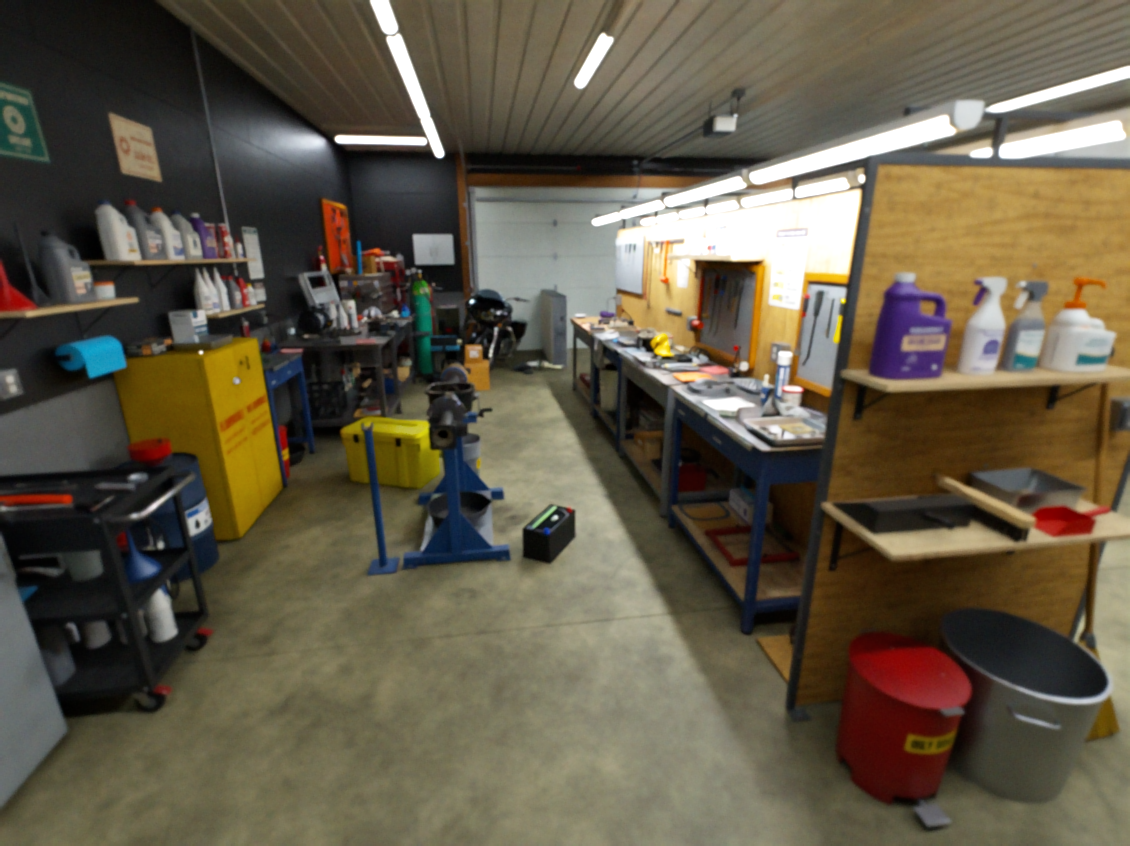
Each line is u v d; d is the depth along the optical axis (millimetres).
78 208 2683
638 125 6872
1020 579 2000
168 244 3161
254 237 4770
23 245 2209
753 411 2639
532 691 2118
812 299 2641
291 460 4358
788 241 2858
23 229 2353
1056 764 1620
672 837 1586
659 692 2110
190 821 1638
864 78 5063
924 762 1600
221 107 4268
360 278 7147
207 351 3077
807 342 2699
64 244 2361
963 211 1544
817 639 1940
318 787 1741
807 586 1858
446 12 3636
